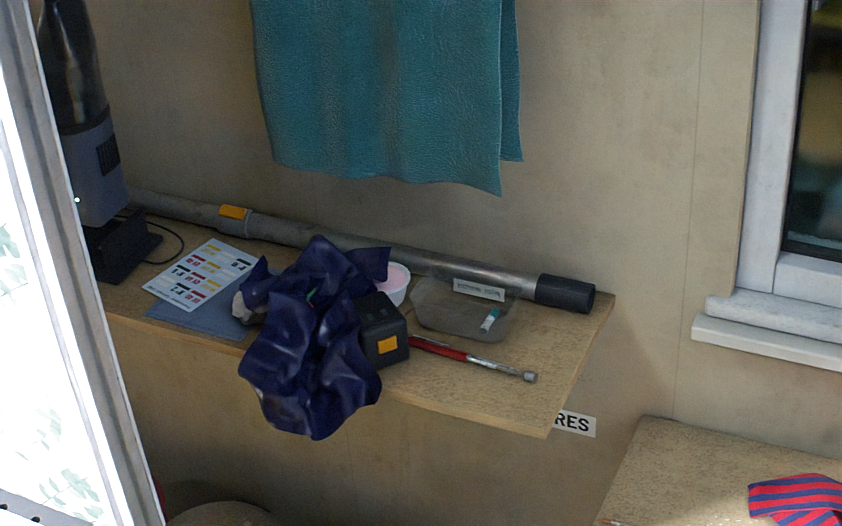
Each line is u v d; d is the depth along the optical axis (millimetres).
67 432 1254
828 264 1460
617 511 1515
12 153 970
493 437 1831
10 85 931
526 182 1536
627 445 1721
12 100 937
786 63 1314
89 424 1165
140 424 2231
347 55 1423
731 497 1516
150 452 2271
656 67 1363
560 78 1427
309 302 1551
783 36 1297
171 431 2198
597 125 1442
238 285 1641
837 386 1501
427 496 1981
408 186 1623
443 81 1398
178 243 1735
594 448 1753
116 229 1668
